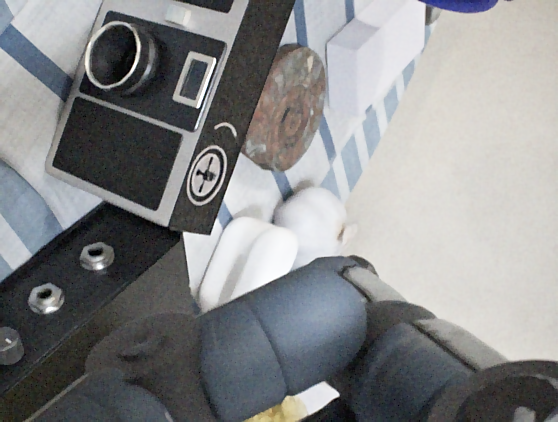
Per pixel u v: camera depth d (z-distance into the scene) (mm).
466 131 695
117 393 106
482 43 746
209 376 111
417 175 681
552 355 573
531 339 584
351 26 532
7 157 334
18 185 346
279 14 332
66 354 332
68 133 347
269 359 113
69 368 337
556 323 586
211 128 321
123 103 334
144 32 328
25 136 338
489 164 673
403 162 691
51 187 362
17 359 320
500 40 744
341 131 580
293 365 114
